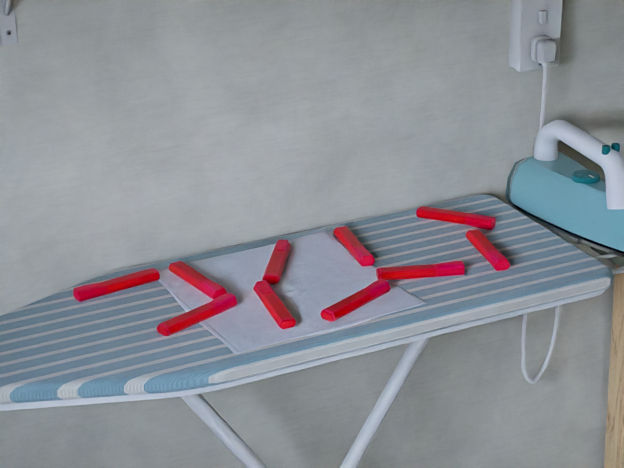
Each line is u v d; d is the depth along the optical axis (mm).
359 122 2327
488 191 2479
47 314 2073
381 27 2288
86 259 2205
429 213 2335
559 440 2734
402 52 2319
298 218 2338
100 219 2193
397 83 2333
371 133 2344
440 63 2355
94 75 2115
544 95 2398
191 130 2208
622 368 2640
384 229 2311
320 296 2105
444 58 2355
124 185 2192
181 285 2144
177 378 1916
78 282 2212
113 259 2224
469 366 2586
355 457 2315
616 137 2556
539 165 2375
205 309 2045
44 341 2002
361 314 2052
